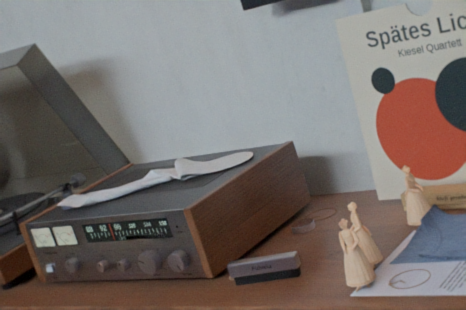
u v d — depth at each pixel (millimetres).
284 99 1714
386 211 1458
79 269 1560
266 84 1725
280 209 1530
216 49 1765
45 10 2002
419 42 1364
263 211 1492
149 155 1976
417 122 1408
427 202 1330
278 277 1311
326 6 1589
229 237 1415
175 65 1840
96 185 1749
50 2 1983
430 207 1333
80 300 1502
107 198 1570
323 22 1605
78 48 1984
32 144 2195
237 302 1277
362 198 1564
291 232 1504
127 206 1499
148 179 1622
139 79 1912
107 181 1752
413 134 1419
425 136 1406
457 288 1098
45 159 2187
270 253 1435
